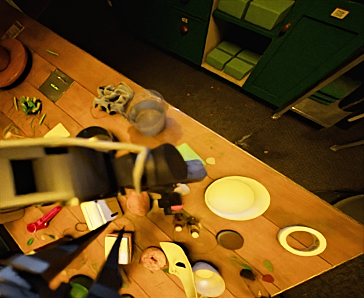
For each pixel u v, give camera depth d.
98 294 0.073
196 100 1.269
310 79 0.752
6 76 0.541
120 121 0.445
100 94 0.427
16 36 0.592
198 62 1.142
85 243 0.115
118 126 0.446
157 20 1.067
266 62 0.821
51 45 0.538
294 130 1.069
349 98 0.820
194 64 1.250
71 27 1.692
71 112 0.497
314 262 0.305
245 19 0.745
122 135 0.440
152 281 0.393
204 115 1.244
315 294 0.989
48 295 0.067
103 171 0.111
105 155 0.142
